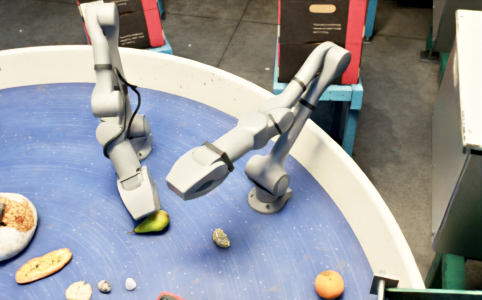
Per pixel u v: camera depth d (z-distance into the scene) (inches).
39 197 58.43
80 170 61.19
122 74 55.36
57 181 60.08
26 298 49.37
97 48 49.17
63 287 50.06
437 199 40.03
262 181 52.88
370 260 50.61
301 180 58.67
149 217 53.14
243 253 52.00
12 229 51.16
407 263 45.00
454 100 39.53
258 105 63.68
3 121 68.16
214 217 55.40
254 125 46.37
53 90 72.53
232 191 57.91
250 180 54.71
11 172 61.42
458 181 33.99
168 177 43.69
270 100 48.85
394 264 46.78
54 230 55.02
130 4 78.95
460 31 40.07
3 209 51.04
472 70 36.49
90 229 54.92
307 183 58.31
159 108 68.78
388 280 35.96
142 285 49.87
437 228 38.15
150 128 60.58
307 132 58.60
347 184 54.11
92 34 49.18
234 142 45.35
